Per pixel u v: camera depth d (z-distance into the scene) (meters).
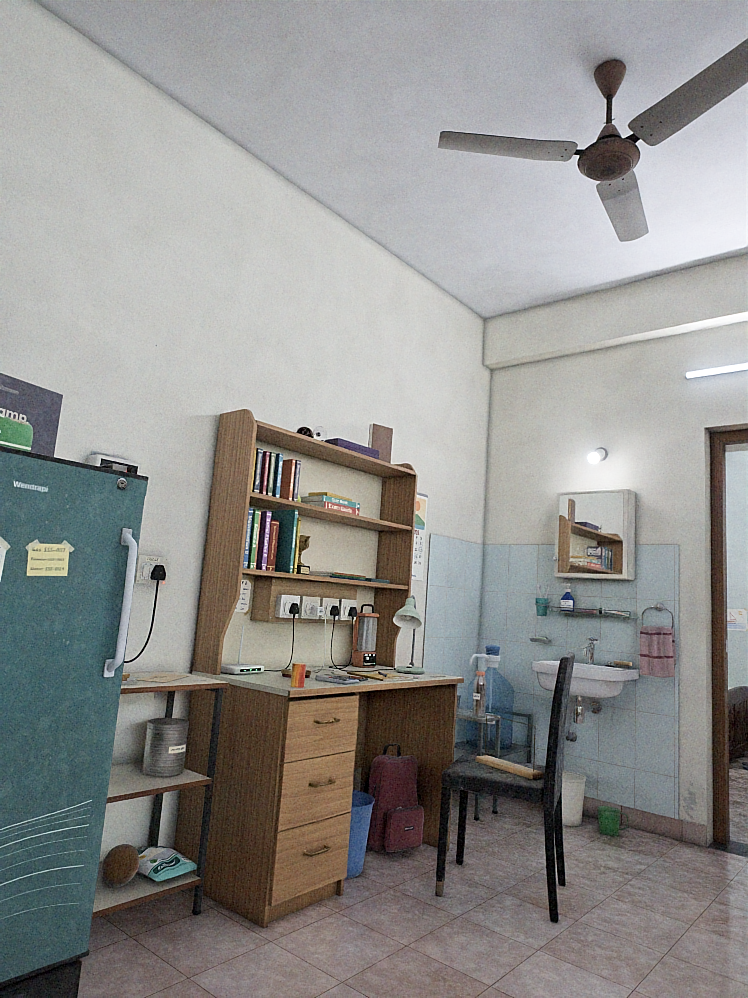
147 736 2.307
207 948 2.032
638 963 2.127
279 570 2.788
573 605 3.883
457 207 3.299
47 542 1.596
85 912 1.625
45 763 1.569
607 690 3.399
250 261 2.979
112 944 2.016
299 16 2.279
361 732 3.365
